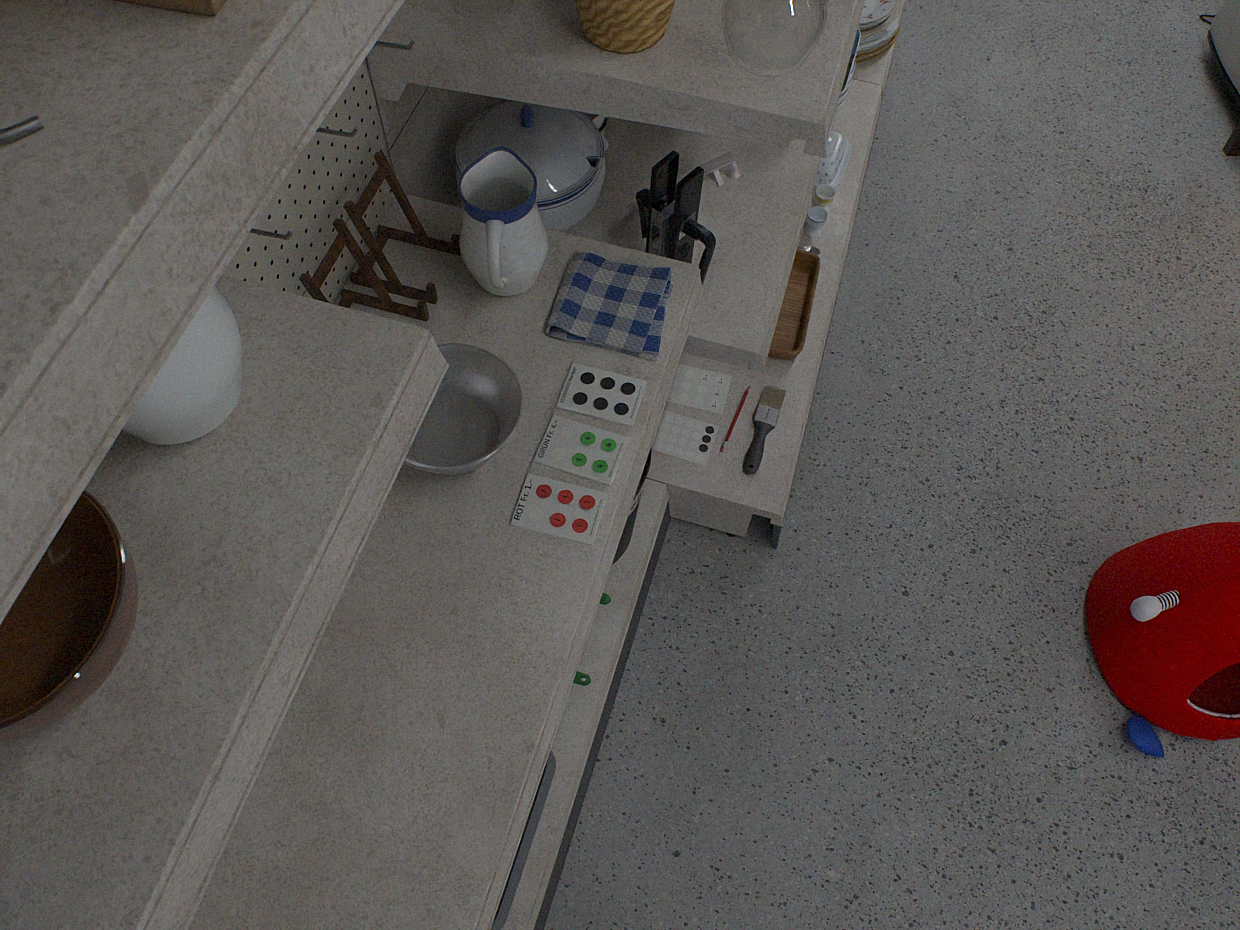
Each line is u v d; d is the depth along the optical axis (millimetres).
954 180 2530
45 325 297
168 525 624
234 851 932
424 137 1404
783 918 1652
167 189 331
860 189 2338
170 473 643
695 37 1117
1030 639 1909
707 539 2005
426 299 1261
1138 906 1665
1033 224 2459
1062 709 1840
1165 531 2032
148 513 628
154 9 375
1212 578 1632
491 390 1172
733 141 1661
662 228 1359
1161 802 1754
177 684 573
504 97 1158
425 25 1120
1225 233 2463
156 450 652
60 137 339
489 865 932
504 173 1188
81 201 323
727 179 1616
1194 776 1778
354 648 1037
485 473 1145
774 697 1844
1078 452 2125
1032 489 2077
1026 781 1772
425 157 1428
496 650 1039
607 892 1669
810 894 1672
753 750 1794
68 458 309
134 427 598
